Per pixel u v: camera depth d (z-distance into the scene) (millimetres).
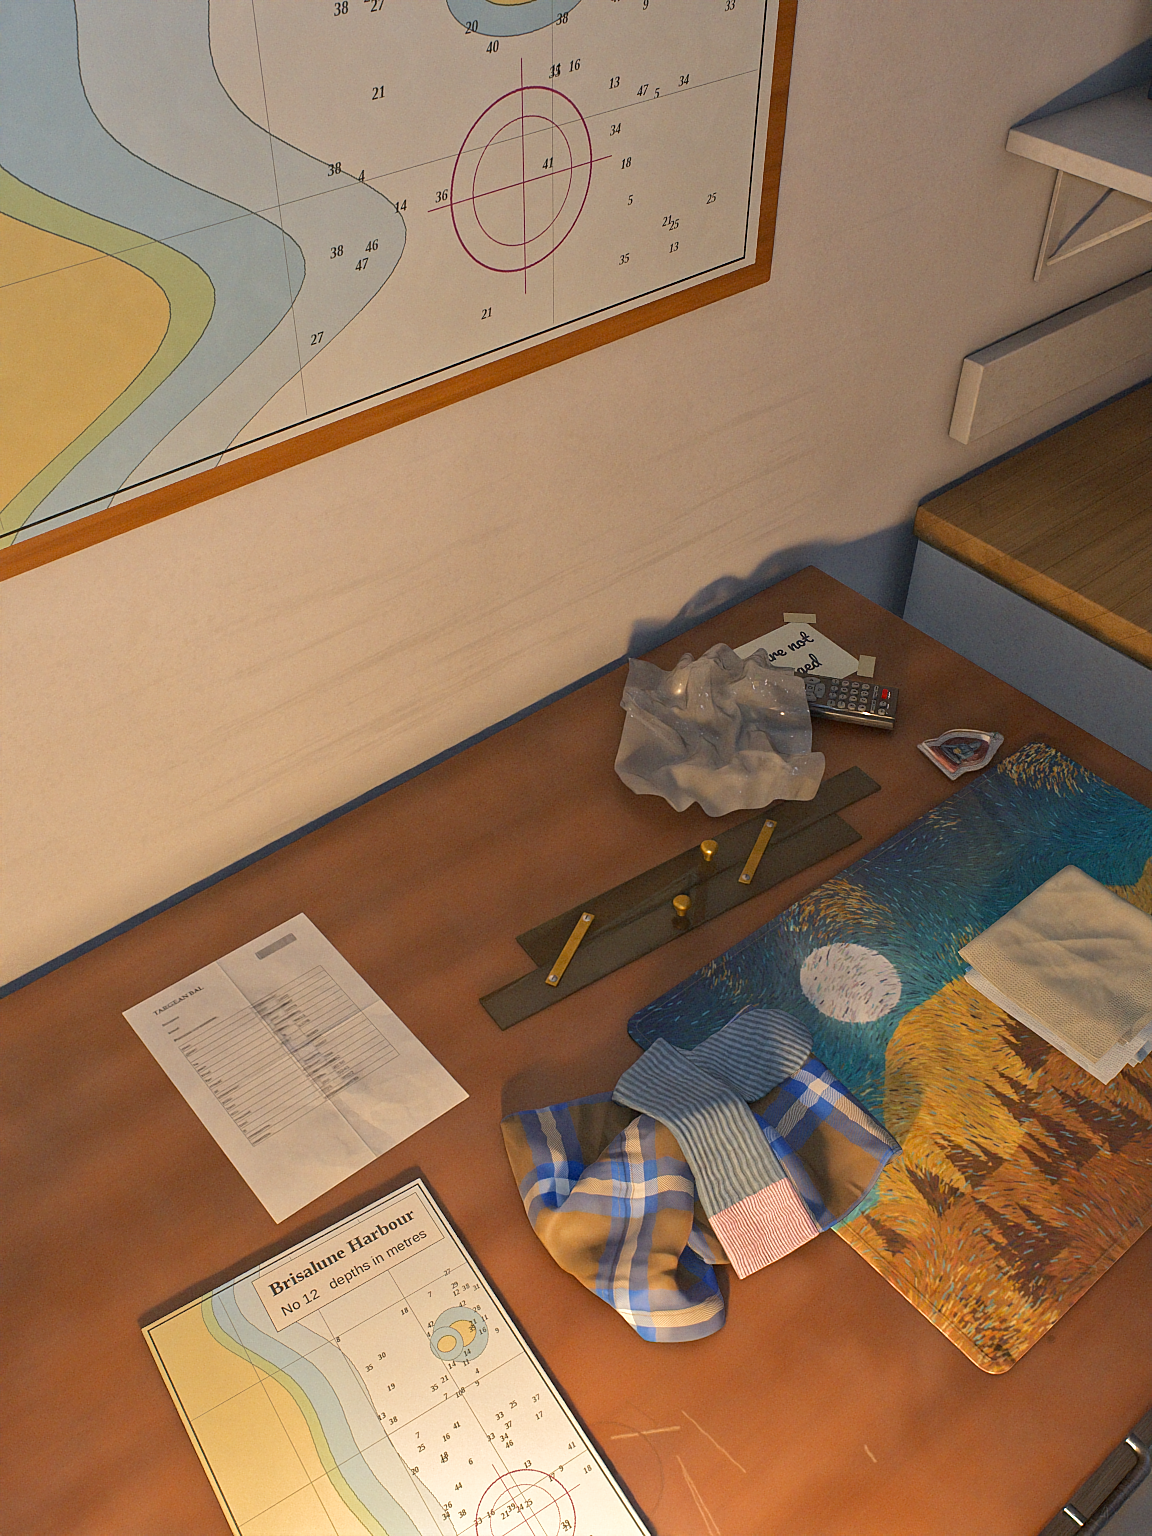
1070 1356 934
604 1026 1129
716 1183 998
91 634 1034
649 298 1192
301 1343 934
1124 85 1522
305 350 997
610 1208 988
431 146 975
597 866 1255
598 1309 957
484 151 1006
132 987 1154
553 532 1305
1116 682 1567
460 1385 914
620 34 1028
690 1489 872
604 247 1129
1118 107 1477
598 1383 920
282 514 1090
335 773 1286
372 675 1250
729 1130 1015
